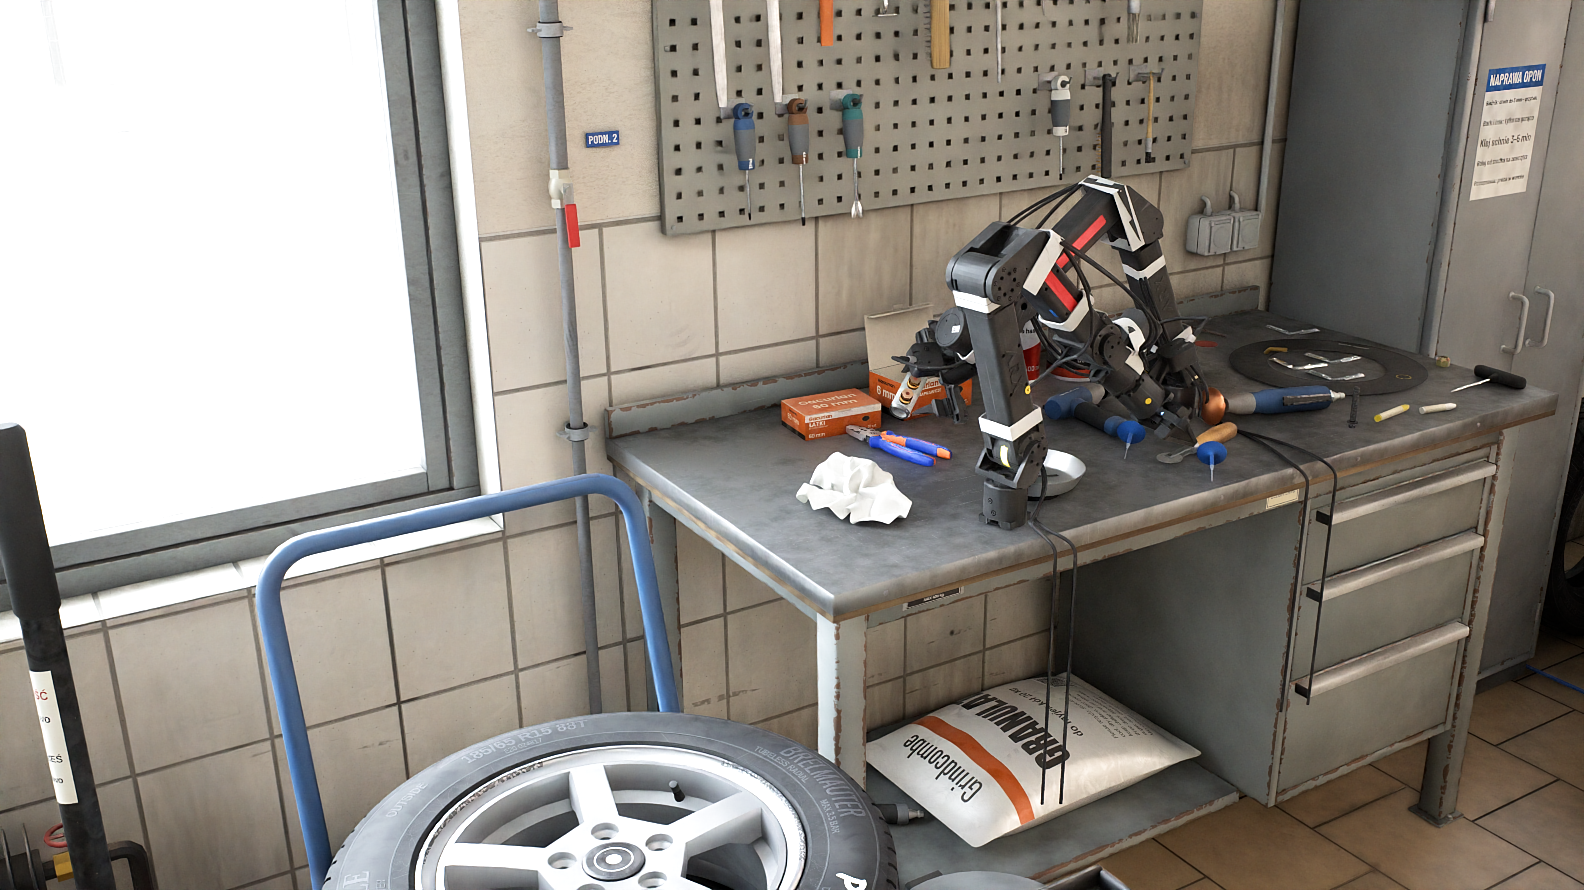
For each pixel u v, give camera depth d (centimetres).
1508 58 268.6
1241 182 301.3
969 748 253.1
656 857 158.1
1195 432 238.8
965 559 193.7
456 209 226.9
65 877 206.1
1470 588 267.5
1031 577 207.6
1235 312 307.0
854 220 254.8
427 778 169.3
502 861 156.8
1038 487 207.9
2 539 126.8
